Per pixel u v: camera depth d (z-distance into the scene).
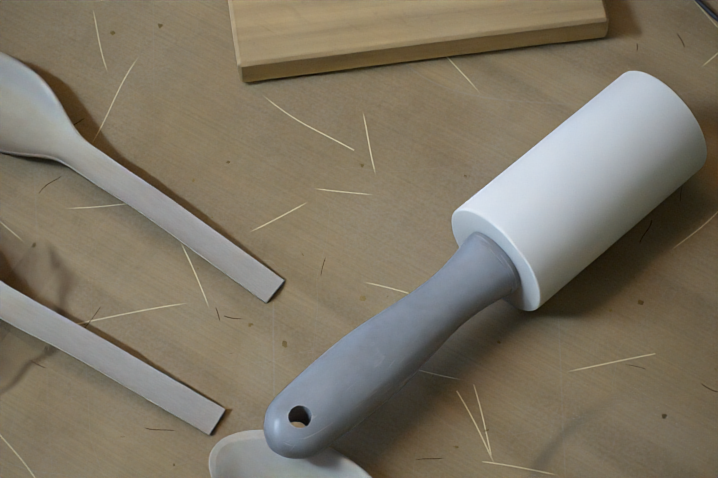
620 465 0.820
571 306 0.856
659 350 0.845
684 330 0.850
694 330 0.850
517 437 0.827
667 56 0.918
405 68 0.916
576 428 0.829
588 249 0.831
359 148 0.896
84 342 0.838
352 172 0.890
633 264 0.866
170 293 0.861
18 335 0.852
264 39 0.905
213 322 0.854
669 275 0.863
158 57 0.921
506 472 0.820
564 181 0.826
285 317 0.855
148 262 0.869
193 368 0.844
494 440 0.827
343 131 0.900
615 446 0.824
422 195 0.883
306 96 0.909
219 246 0.865
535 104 0.906
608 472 0.819
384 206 0.881
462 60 0.918
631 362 0.843
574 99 0.907
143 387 0.832
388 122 0.902
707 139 0.896
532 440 0.826
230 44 0.924
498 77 0.913
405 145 0.896
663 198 0.855
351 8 0.913
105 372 0.833
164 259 0.869
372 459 0.823
